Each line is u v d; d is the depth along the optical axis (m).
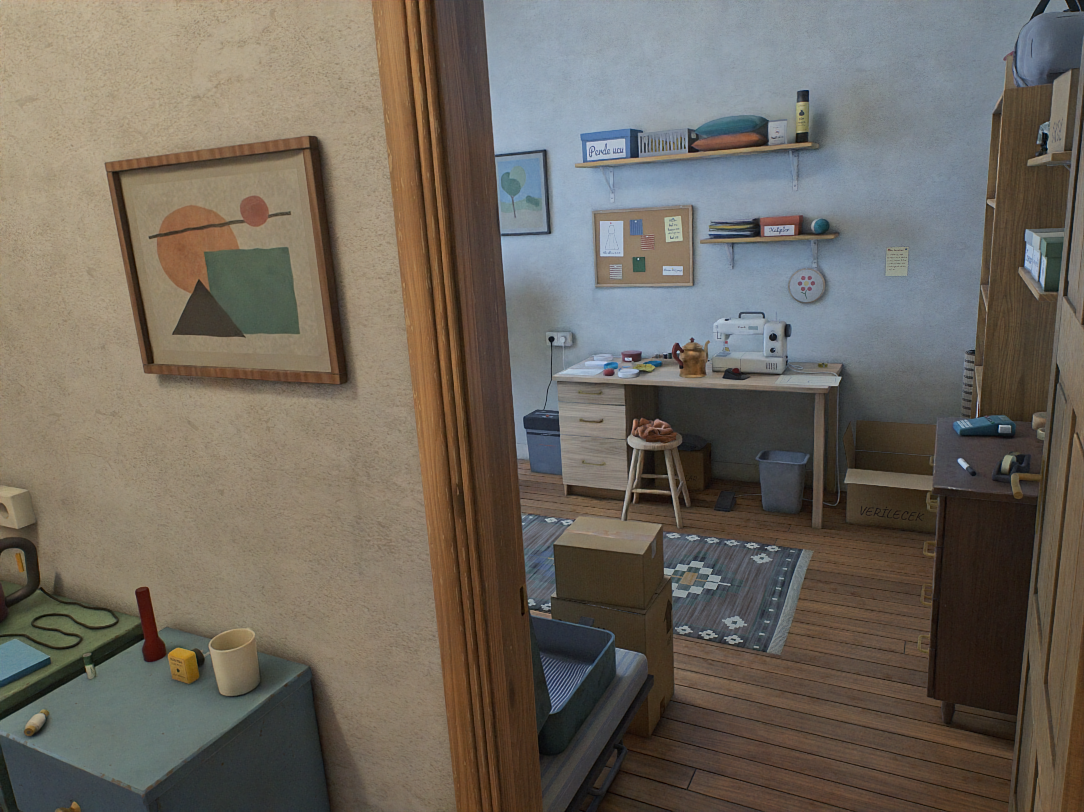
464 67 1.137
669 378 4.237
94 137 1.438
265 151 1.235
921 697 2.652
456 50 1.116
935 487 2.305
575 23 4.550
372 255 1.217
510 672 1.368
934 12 3.755
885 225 4.074
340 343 1.278
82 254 1.536
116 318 1.536
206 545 1.582
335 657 1.487
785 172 4.231
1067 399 1.418
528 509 4.536
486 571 1.274
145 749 1.293
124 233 1.436
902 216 4.028
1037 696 1.553
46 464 1.775
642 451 4.354
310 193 1.215
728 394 4.677
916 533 3.899
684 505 4.446
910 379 4.200
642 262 4.703
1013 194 2.719
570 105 4.683
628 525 2.621
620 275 4.786
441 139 1.109
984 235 3.544
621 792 2.311
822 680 2.778
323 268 1.240
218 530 1.553
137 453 1.612
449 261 1.145
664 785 2.328
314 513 1.417
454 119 1.121
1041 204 2.689
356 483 1.352
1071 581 1.215
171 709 1.397
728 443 4.751
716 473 4.827
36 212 1.569
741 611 3.266
